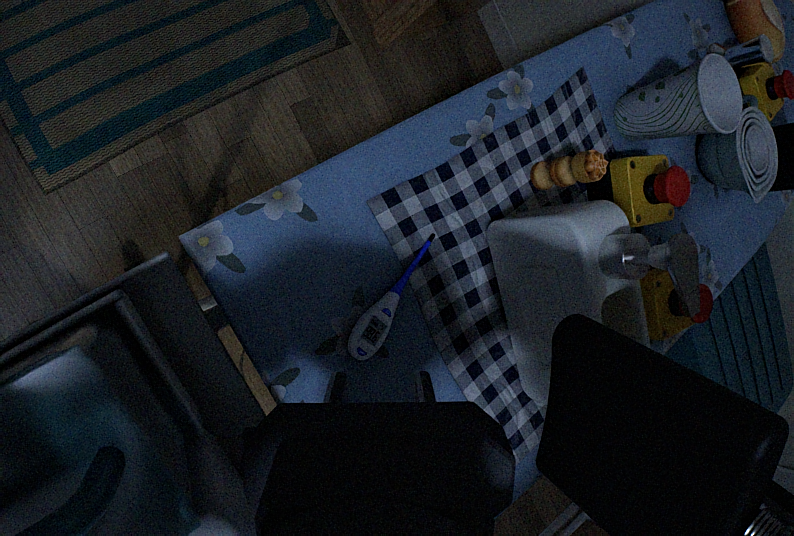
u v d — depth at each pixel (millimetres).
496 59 1550
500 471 194
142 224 1160
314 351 382
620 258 325
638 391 172
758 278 967
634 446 179
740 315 936
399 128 413
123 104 1137
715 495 147
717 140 516
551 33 1343
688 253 296
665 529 168
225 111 1232
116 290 320
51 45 1073
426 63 1452
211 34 1213
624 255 323
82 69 1100
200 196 1210
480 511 155
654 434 169
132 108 1145
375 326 390
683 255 294
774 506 143
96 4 1108
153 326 364
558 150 476
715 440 144
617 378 181
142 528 239
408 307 414
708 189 575
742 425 138
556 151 474
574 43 490
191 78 1196
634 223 443
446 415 203
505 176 451
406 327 413
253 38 1254
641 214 445
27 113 1057
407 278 404
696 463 153
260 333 366
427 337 421
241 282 361
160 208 1175
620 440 186
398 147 410
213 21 1214
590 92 493
